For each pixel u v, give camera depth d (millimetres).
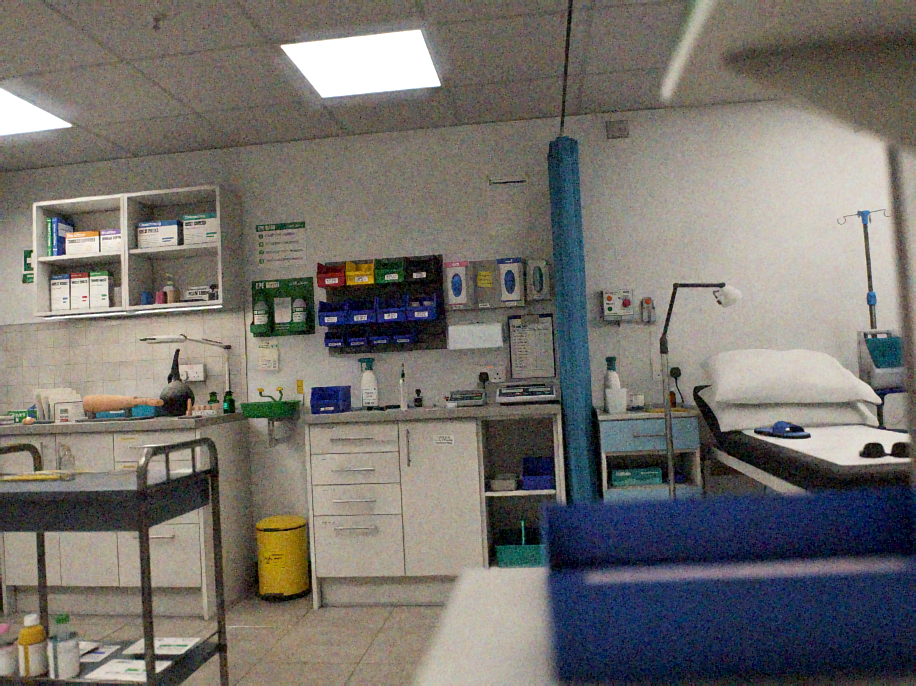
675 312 3597
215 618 3257
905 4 505
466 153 3757
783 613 423
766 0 496
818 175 3542
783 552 664
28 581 3345
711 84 649
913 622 415
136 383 3908
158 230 3727
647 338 3607
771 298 3544
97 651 2149
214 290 3732
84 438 3341
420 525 3289
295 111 3449
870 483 1785
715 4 500
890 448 2148
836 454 2094
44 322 3990
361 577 3376
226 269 3660
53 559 3335
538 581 657
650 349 3572
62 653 1917
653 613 431
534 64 3054
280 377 3822
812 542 662
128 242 3678
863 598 419
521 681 443
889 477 1782
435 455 3295
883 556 650
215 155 3921
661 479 3259
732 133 3601
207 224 3701
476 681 447
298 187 3857
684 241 3606
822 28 542
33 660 1927
